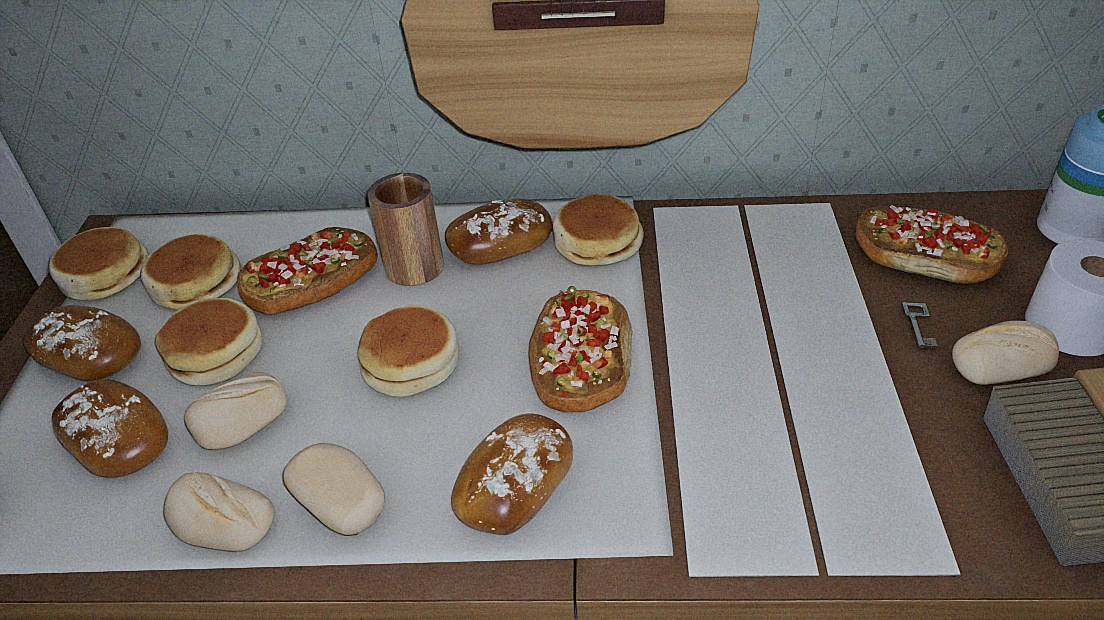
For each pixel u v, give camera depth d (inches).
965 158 44.23
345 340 37.96
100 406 33.32
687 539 29.79
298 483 30.22
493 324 38.23
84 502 32.28
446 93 37.07
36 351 36.62
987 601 27.90
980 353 33.47
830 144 43.88
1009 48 40.26
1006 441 31.26
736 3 34.17
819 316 37.49
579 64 36.04
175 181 46.40
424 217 38.49
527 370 36.07
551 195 46.39
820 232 41.73
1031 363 33.42
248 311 37.52
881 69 41.11
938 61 40.77
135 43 41.17
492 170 45.43
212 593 29.27
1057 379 34.29
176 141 44.74
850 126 43.18
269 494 32.13
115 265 40.44
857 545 29.29
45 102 43.42
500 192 46.34
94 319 37.18
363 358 35.13
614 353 34.92
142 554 30.52
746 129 43.44
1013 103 42.12
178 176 46.18
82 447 32.32
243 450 33.73
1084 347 34.81
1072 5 38.84
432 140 44.31
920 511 30.13
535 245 41.31
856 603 28.18
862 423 33.09
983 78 41.29
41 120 44.11
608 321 36.27
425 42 35.57
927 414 33.33
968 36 39.92
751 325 37.30
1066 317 34.42
